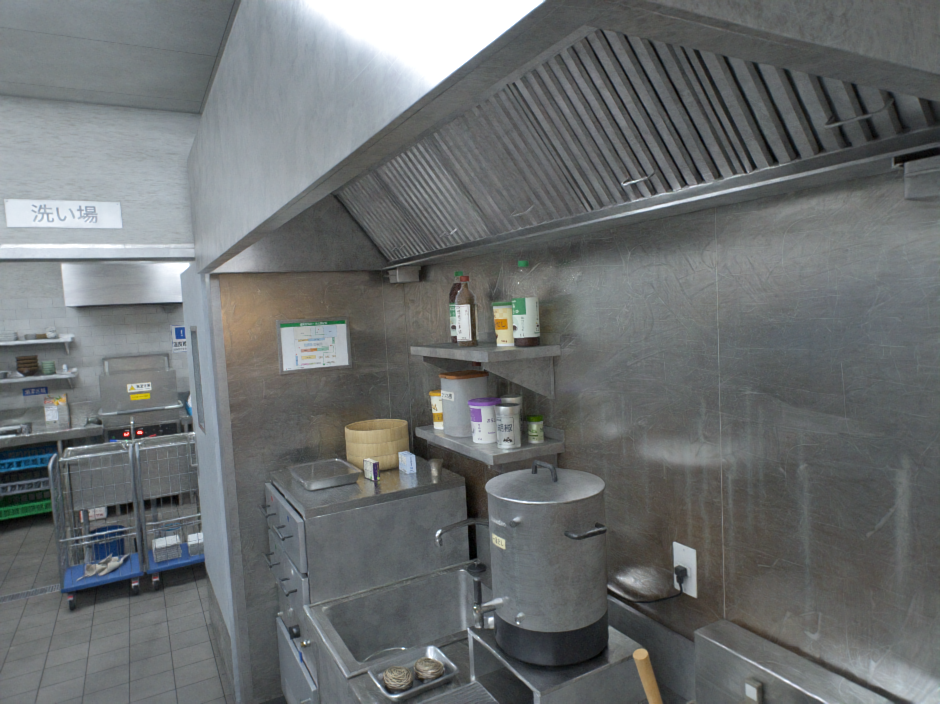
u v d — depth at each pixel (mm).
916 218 1024
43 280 6028
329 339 2784
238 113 1380
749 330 1318
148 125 2415
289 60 959
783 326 1248
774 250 1252
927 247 1013
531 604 1457
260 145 1200
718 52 493
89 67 1995
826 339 1173
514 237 1937
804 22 477
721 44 477
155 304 6406
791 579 1279
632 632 1681
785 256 1232
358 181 2459
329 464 2568
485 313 2290
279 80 1025
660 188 1378
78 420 6194
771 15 458
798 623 1273
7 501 5858
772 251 1256
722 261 1363
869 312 1101
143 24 1728
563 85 1359
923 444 1042
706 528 1463
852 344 1132
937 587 1041
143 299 5605
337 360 2806
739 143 1158
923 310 1026
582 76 1305
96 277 5425
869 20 517
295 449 2738
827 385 1179
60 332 6110
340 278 2804
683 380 1488
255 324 2636
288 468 2513
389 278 2916
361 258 2804
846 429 1154
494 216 1958
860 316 1115
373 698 1600
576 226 1586
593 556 1475
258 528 2675
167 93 2257
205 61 1996
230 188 1564
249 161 1312
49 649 3490
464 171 1878
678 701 1524
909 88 608
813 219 1176
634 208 1472
